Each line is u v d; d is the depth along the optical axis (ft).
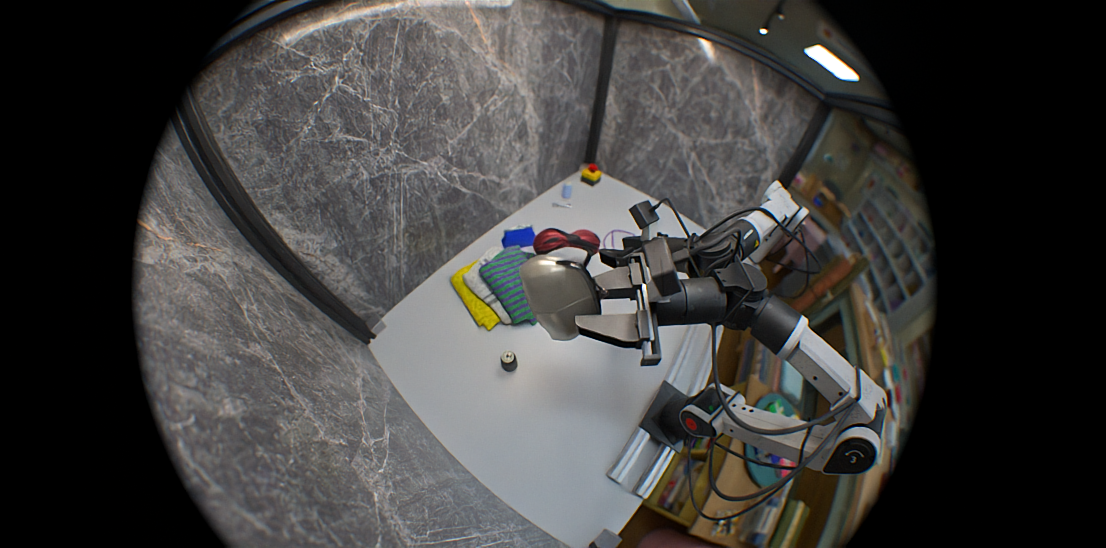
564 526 1.098
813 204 4.266
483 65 1.247
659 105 2.113
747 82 1.216
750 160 1.769
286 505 0.170
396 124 1.117
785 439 0.517
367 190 1.237
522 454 1.403
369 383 1.197
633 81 2.083
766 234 0.862
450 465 1.170
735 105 1.494
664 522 2.443
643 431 1.395
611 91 2.358
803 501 1.718
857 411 0.214
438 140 1.437
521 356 1.814
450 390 1.638
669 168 2.614
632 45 1.724
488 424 1.515
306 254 1.073
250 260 0.598
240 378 0.279
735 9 2.703
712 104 1.676
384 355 1.751
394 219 1.545
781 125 1.237
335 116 0.786
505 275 1.868
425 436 1.282
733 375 3.911
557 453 1.410
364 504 0.381
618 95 2.345
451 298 2.089
